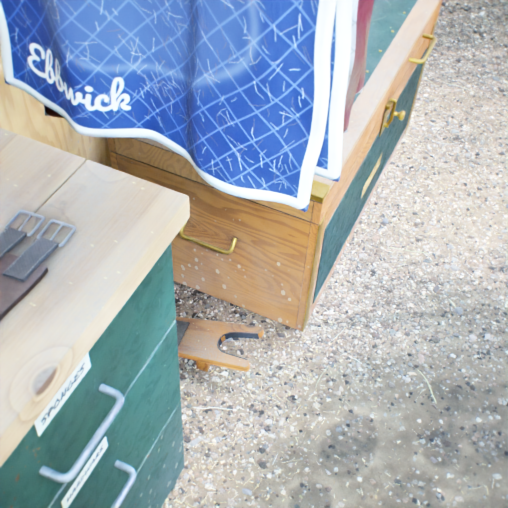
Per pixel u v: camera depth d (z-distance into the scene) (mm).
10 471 792
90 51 911
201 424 1671
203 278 1817
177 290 1931
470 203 2199
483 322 1902
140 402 1100
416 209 2174
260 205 1543
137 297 945
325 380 1762
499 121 2470
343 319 1889
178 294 1922
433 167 2303
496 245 2087
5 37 1023
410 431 1683
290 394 1732
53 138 1732
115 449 1070
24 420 734
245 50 792
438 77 2629
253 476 1594
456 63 2690
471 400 1745
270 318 1810
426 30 1957
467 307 1933
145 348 1038
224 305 1903
